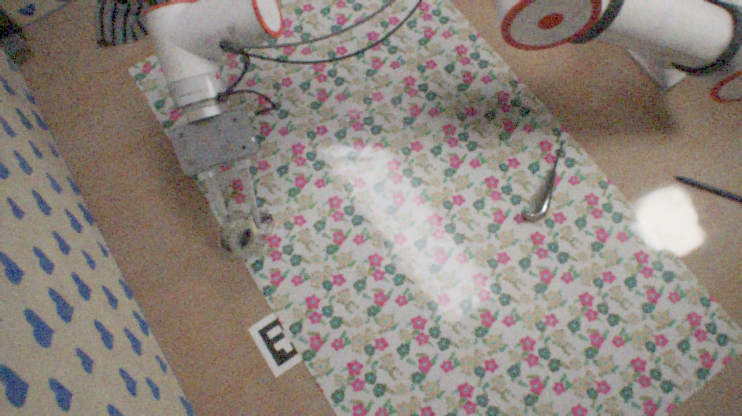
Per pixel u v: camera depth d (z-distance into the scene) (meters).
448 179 0.903
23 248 0.592
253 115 0.753
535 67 0.977
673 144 0.920
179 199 0.902
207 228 0.884
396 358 0.806
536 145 0.921
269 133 0.938
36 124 0.898
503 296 0.835
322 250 0.865
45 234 0.670
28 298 0.538
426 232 0.872
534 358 0.803
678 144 0.920
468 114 0.944
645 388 0.785
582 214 0.878
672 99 0.950
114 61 0.999
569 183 0.897
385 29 1.008
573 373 0.794
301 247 0.868
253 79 0.976
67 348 0.552
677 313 0.821
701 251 0.855
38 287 0.571
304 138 0.934
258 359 0.812
